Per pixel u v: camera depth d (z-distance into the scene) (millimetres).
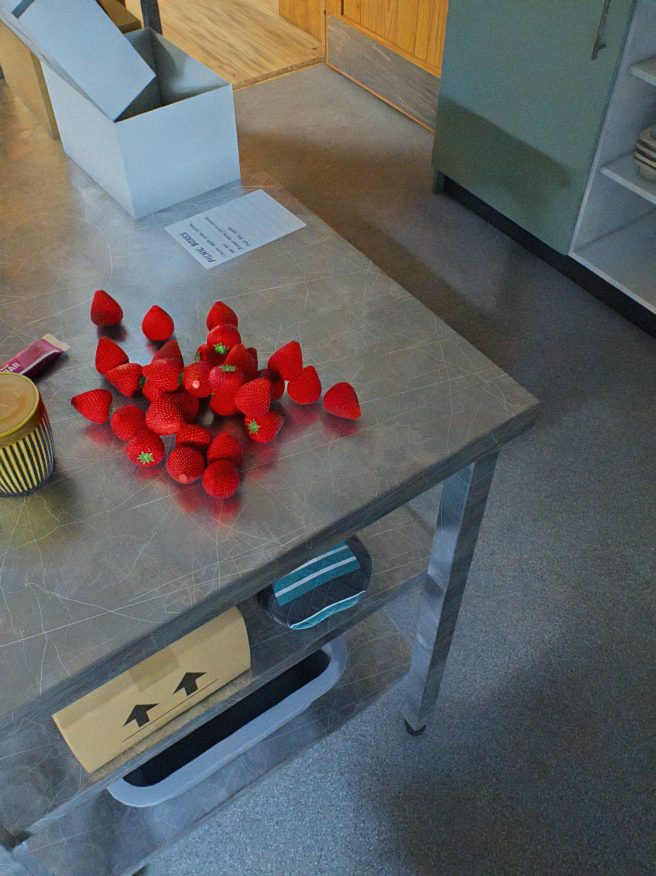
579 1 1872
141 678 855
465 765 1457
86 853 1162
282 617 1032
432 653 1213
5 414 689
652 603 1672
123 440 784
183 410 772
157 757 1248
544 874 1341
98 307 869
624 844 1371
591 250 2272
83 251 983
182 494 741
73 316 904
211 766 1097
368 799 1419
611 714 1519
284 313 907
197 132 1004
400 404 815
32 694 616
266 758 1250
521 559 1742
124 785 1080
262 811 1406
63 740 941
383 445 779
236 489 730
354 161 2803
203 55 3345
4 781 910
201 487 746
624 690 1549
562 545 1766
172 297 925
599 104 1952
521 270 2402
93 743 869
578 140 2052
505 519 1811
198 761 1101
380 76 3020
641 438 1969
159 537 710
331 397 781
